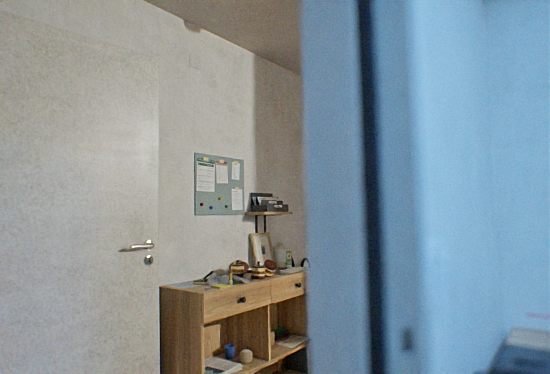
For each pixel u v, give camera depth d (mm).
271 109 3096
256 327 2415
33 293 1573
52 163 1656
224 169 2627
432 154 543
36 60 1631
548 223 894
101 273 1779
